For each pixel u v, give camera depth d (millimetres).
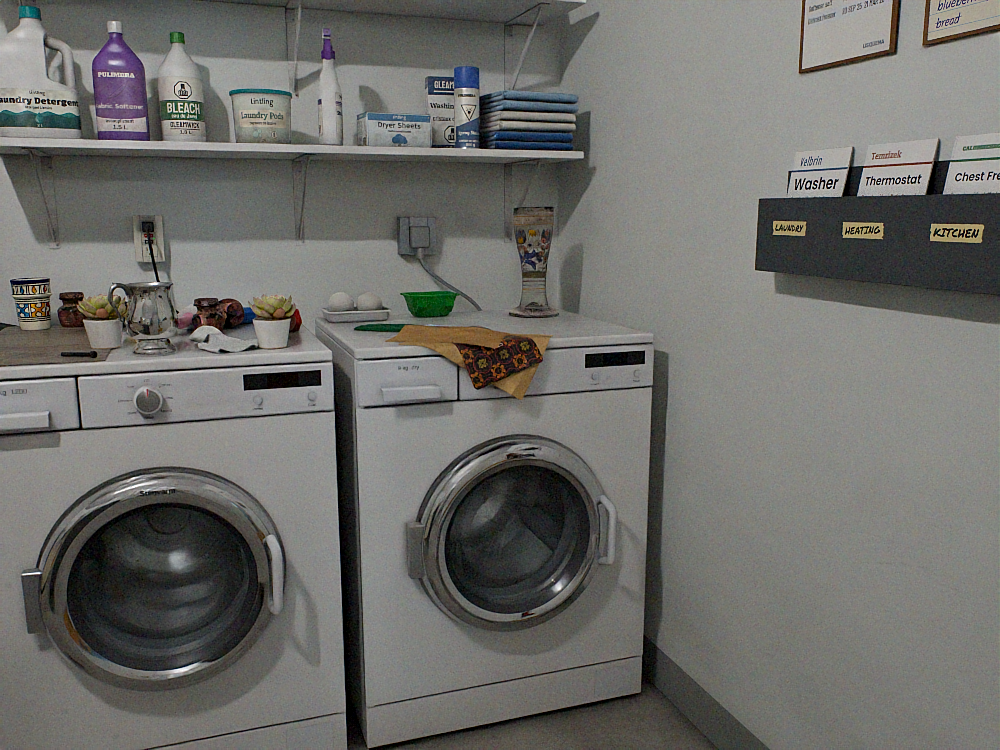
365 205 2398
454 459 1871
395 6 2227
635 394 1991
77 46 2097
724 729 1928
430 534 1836
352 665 2060
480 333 1914
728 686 1902
